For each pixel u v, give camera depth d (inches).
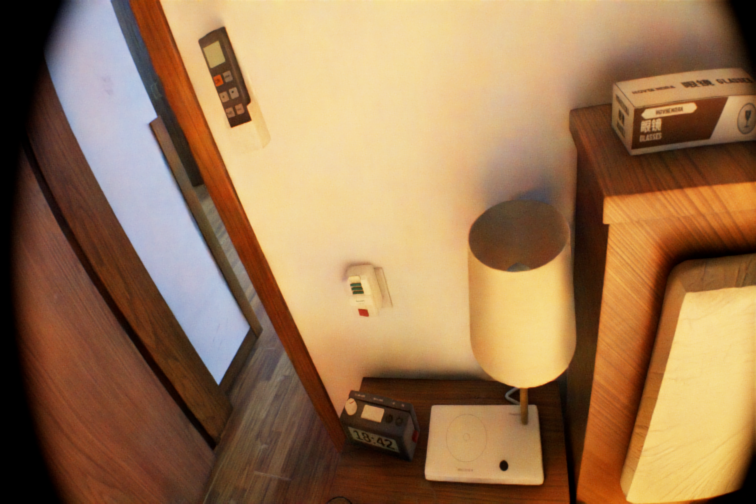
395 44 18.76
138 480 42.57
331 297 30.05
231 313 70.15
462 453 25.09
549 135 19.16
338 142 22.54
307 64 20.44
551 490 22.37
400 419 25.76
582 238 18.04
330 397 38.14
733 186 10.32
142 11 20.32
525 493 22.78
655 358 14.03
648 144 12.60
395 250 25.82
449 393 29.74
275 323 32.98
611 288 14.08
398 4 17.72
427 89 19.56
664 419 14.61
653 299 13.82
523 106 18.75
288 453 55.13
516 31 17.02
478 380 29.79
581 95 17.69
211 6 19.85
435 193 22.69
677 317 12.18
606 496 21.99
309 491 49.84
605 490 21.65
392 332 30.40
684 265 12.22
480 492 23.73
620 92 13.35
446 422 27.08
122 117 49.47
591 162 13.54
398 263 26.37
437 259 25.30
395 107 20.51
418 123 20.66
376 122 21.25
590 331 17.08
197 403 56.88
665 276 13.16
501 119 19.39
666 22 14.89
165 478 46.93
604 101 17.52
